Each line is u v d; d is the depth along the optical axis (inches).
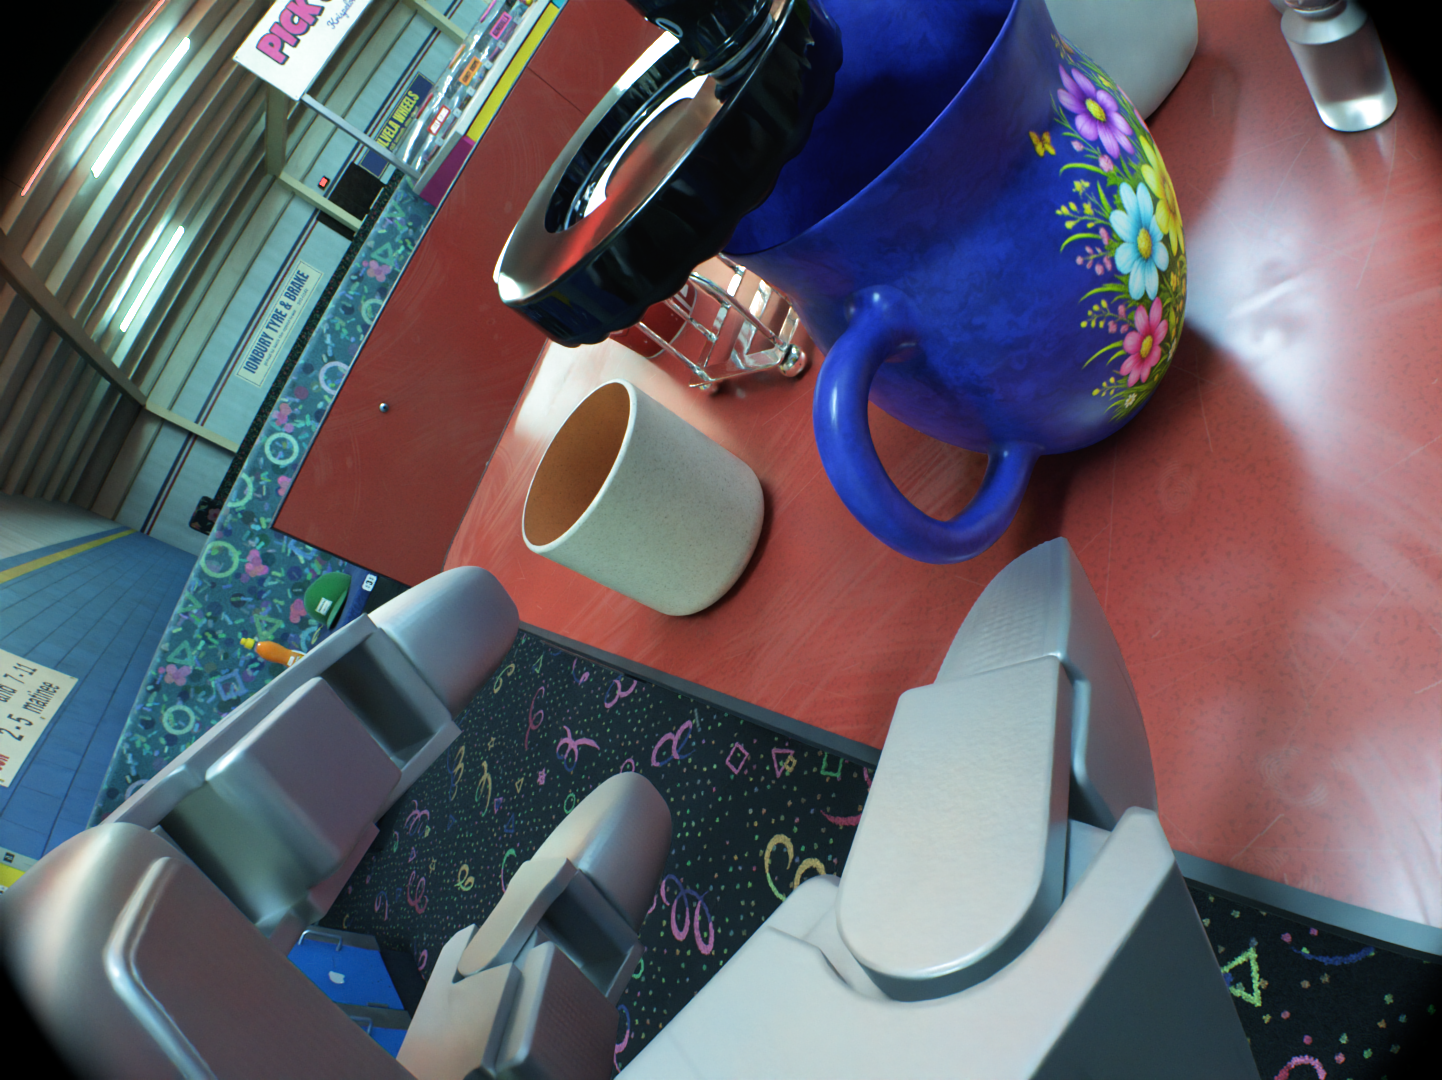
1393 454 5.99
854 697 9.62
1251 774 5.95
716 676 11.92
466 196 38.53
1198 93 9.26
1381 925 4.76
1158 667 6.94
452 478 39.39
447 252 38.21
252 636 97.01
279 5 87.77
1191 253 8.45
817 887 2.13
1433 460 5.70
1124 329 6.43
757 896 46.63
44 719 129.83
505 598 5.70
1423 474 5.73
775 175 5.27
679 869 52.90
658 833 6.02
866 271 6.07
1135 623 7.29
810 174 8.24
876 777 2.18
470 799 82.46
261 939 2.49
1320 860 5.30
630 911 5.44
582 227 5.86
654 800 6.21
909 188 5.31
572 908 5.27
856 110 7.99
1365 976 23.24
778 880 45.94
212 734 3.64
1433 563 5.44
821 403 5.99
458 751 90.26
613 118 7.35
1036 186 5.57
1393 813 5.03
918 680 8.99
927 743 2.18
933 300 6.15
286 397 97.55
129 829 2.37
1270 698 6.08
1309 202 7.47
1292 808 5.61
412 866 87.08
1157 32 8.97
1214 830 5.99
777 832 47.63
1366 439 6.22
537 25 91.43
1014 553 8.71
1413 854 4.80
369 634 4.60
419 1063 4.02
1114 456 8.22
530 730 78.44
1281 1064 24.02
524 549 20.52
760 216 7.90
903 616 9.57
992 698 2.19
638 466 10.67
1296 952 25.43
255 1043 2.02
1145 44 8.97
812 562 11.32
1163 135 9.47
